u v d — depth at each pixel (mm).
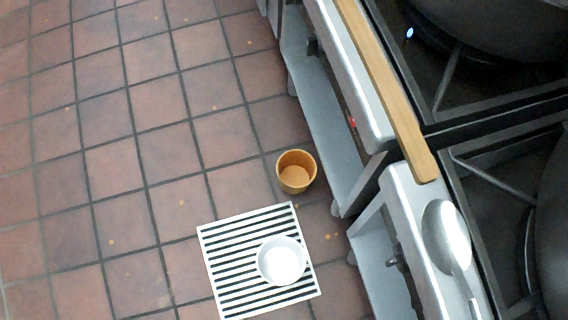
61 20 1356
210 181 1171
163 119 1231
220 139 1212
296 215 1144
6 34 1342
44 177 1167
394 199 544
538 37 478
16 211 1131
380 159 643
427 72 765
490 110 584
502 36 503
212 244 1114
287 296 1072
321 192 1166
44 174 1170
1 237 1103
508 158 684
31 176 1167
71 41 1326
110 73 1282
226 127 1225
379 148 583
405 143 538
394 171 541
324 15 622
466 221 520
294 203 1155
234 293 1073
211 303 1065
